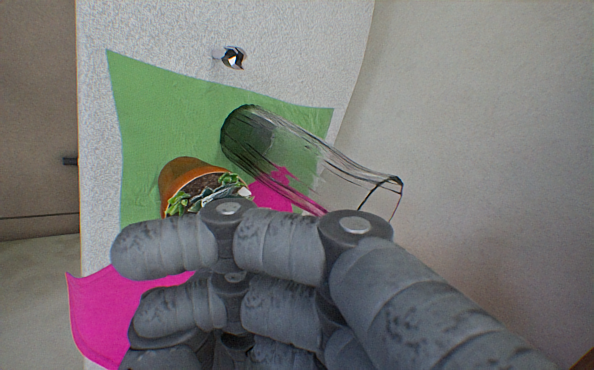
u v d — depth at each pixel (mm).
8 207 891
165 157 277
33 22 735
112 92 223
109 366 365
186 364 63
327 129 422
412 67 460
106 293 307
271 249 59
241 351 80
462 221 413
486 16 379
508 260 372
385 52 496
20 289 788
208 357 77
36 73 785
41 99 818
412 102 463
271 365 78
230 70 278
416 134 460
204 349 75
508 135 366
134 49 219
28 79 781
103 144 237
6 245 917
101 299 307
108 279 301
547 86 335
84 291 294
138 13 210
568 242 327
